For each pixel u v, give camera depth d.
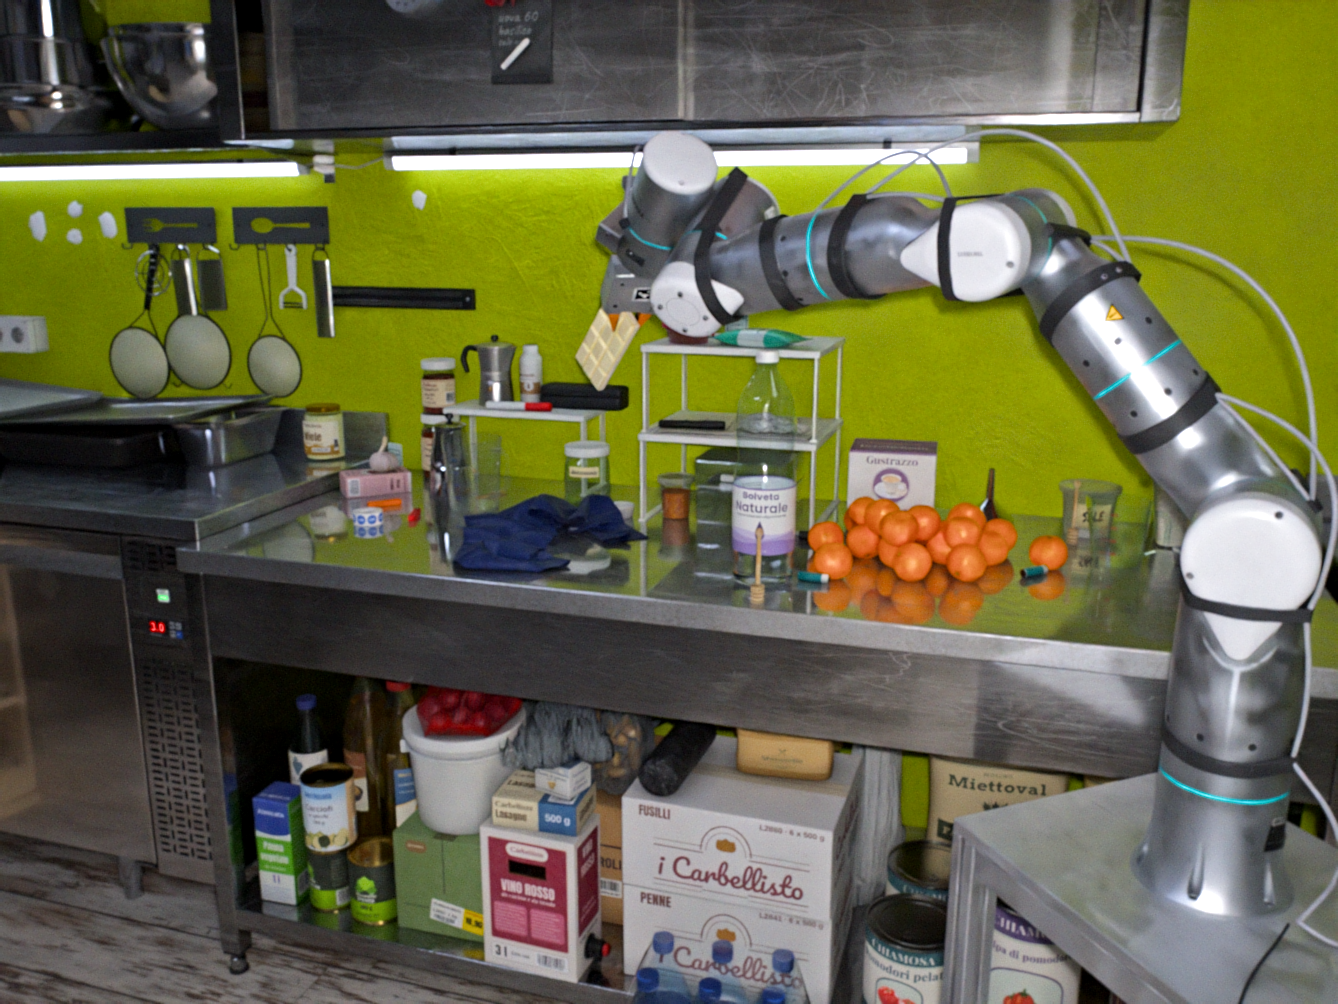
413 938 1.998
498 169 2.350
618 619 1.703
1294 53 1.884
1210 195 1.968
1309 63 1.881
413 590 1.801
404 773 2.100
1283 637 1.086
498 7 1.864
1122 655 1.491
